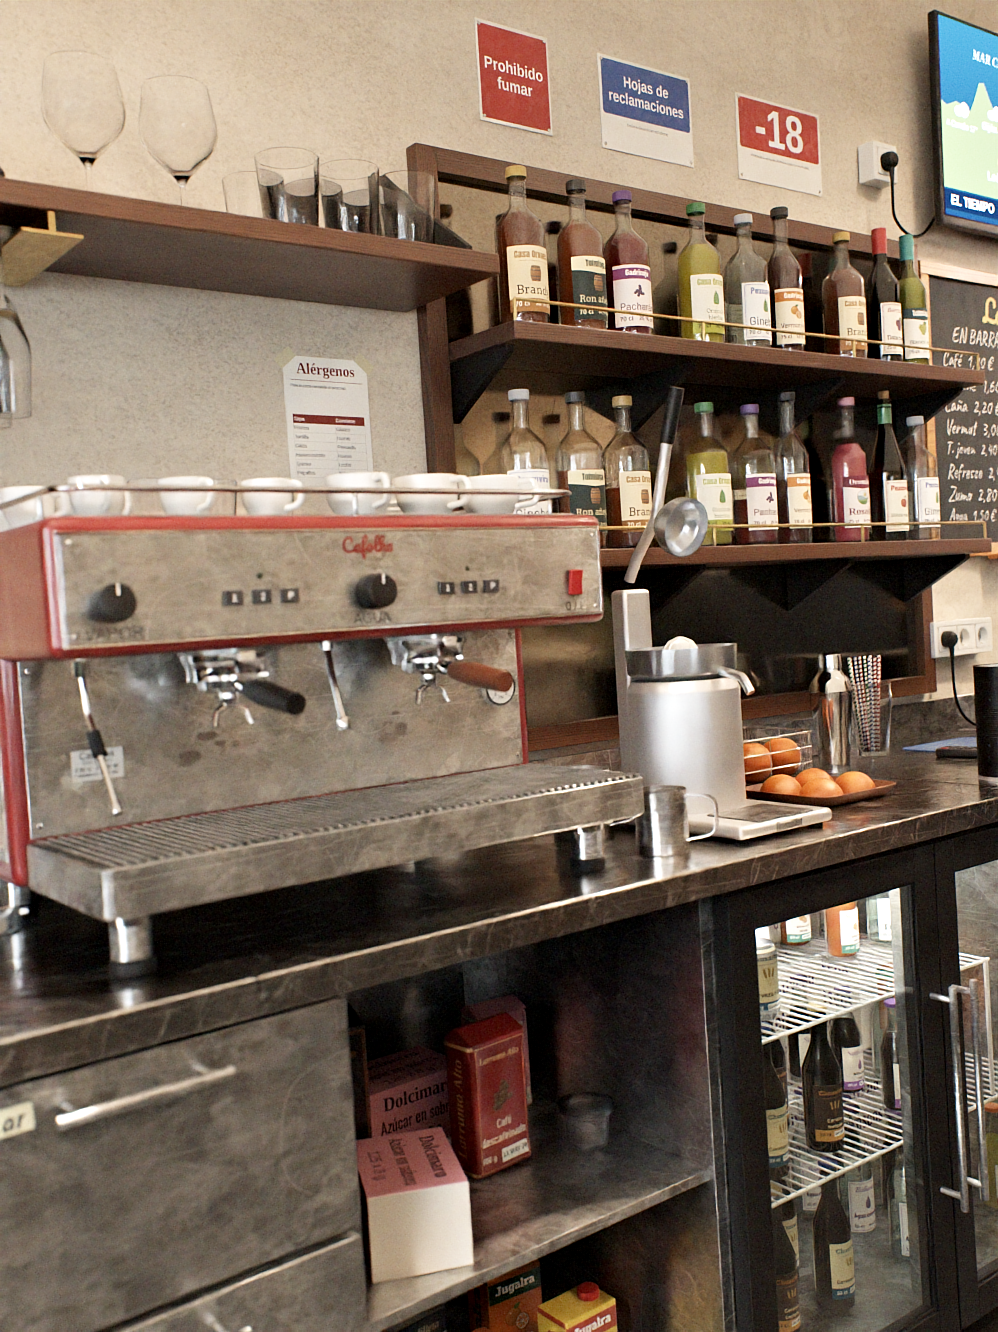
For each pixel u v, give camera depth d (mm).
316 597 1442
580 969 1913
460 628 1570
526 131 2271
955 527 3029
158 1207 1230
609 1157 1781
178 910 1595
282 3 1983
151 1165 1226
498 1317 1899
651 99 2451
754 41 2630
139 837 1406
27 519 1484
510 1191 1697
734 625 2577
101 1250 1197
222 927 1489
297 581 1428
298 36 1999
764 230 2600
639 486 2228
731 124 2589
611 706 2375
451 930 1413
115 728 1491
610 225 2377
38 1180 1162
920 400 2844
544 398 2280
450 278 1914
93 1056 1172
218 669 1439
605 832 1881
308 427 2003
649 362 2254
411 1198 1493
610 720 2344
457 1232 1507
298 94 1998
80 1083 1185
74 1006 1210
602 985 1875
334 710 1666
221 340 1918
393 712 1721
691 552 1983
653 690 1925
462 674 1569
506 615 1605
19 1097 1152
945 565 2824
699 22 2534
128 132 1834
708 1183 1731
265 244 1690
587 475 2150
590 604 1690
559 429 2301
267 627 1405
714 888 1664
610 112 2388
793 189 2699
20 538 1316
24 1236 1155
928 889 1958
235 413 1931
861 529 2518
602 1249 1923
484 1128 1735
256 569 1397
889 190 2902
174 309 1874
